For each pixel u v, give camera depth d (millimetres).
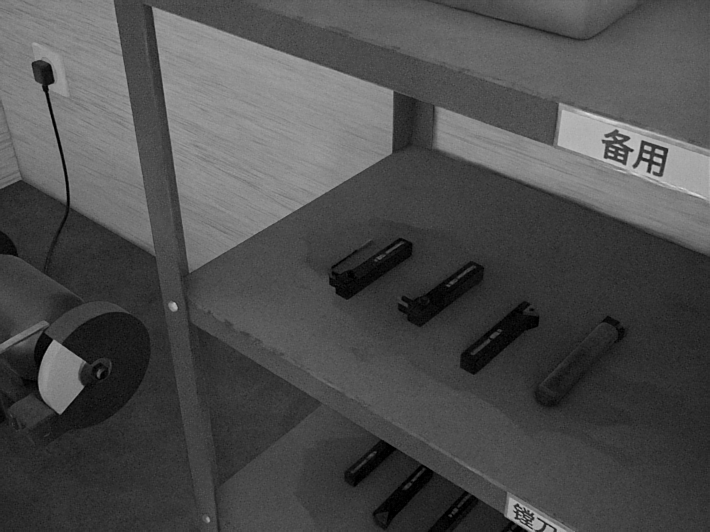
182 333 918
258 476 1122
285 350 824
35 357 1251
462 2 613
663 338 833
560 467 710
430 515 1072
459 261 934
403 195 1040
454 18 607
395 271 921
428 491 1101
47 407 1197
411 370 801
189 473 1284
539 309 869
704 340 830
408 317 853
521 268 923
